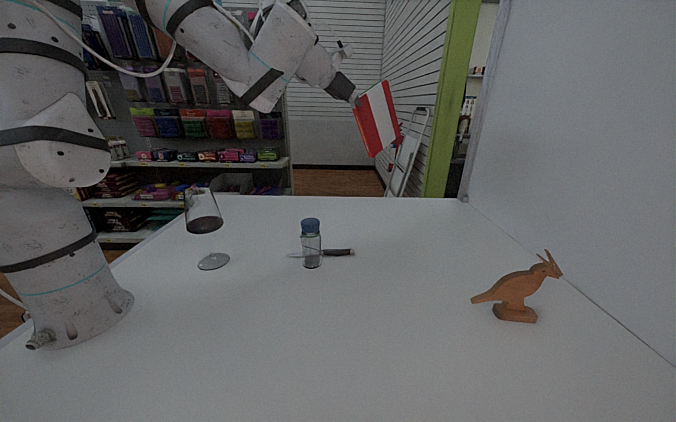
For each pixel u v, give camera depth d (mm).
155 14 466
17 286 428
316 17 3828
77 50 410
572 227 676
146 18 479
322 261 748
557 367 460
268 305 582
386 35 3731
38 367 436
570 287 667
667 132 482
